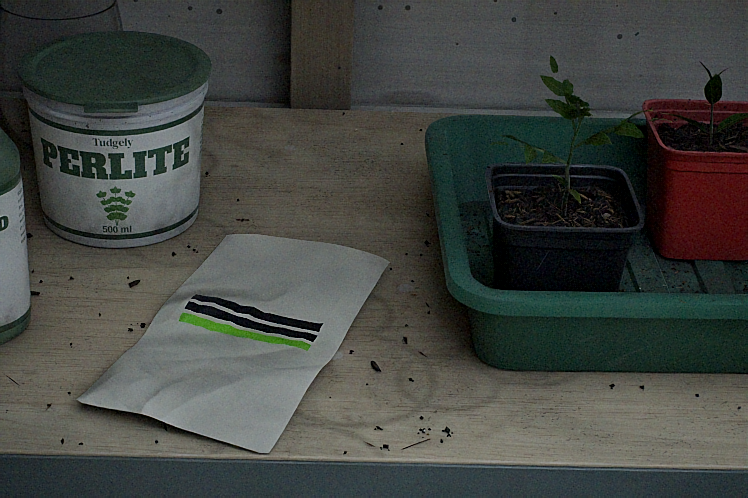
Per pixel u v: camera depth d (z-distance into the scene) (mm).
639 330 827
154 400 782
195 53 959
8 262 823
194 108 932
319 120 1126
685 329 827
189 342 850
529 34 1182
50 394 805
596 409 813
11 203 812
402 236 974
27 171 1034
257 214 993
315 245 939
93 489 771
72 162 917
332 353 848
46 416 788
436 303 903
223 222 981
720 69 1199
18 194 817
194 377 808
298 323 870
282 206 1004
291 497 775
